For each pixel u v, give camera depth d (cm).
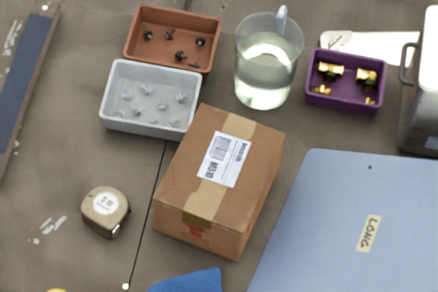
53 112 184.8
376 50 269.5
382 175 174.4
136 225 174.0
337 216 172.1
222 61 192.9
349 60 191.3
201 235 168.7
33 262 169.3
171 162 169.1
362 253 165.8
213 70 191.7
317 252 168.8
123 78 189.0
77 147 181.3
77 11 197.1
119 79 188.9
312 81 191.3
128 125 180.8
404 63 176.7
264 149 171.5
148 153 181.5
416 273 160.2
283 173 181.0
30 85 184.2
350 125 187.1
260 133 173.1
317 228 171.9
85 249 171.1
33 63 185.7
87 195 172.3
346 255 166.6
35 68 185.8
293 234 172.7
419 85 169.3
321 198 175.6
